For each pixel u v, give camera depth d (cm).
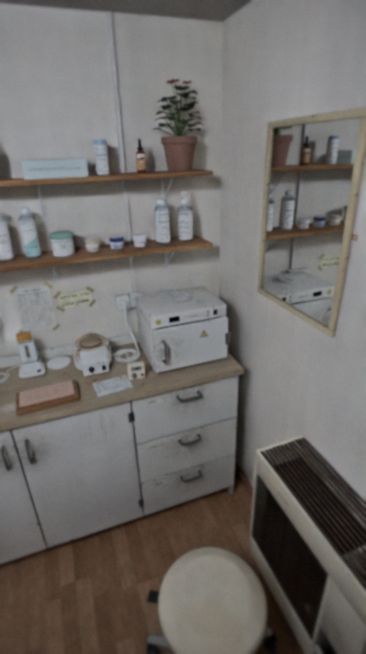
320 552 107.2
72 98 139.2
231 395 168.5
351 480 121.0
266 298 152.0
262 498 141.0
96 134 146.8
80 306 173.0
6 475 143.4
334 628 107.0
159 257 177.1
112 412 149.1
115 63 138.2
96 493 163.6
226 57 148.5
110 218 161.8
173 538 179.2
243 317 174.8
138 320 174.4
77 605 153.2
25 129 137.9
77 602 154.3
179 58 146.3
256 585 114.3
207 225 179.1
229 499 198.5
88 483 159.7
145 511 179.5
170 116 153.7
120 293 177.4
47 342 174.4
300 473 126.8
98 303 175.6
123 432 155.2
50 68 133.1
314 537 108.9
